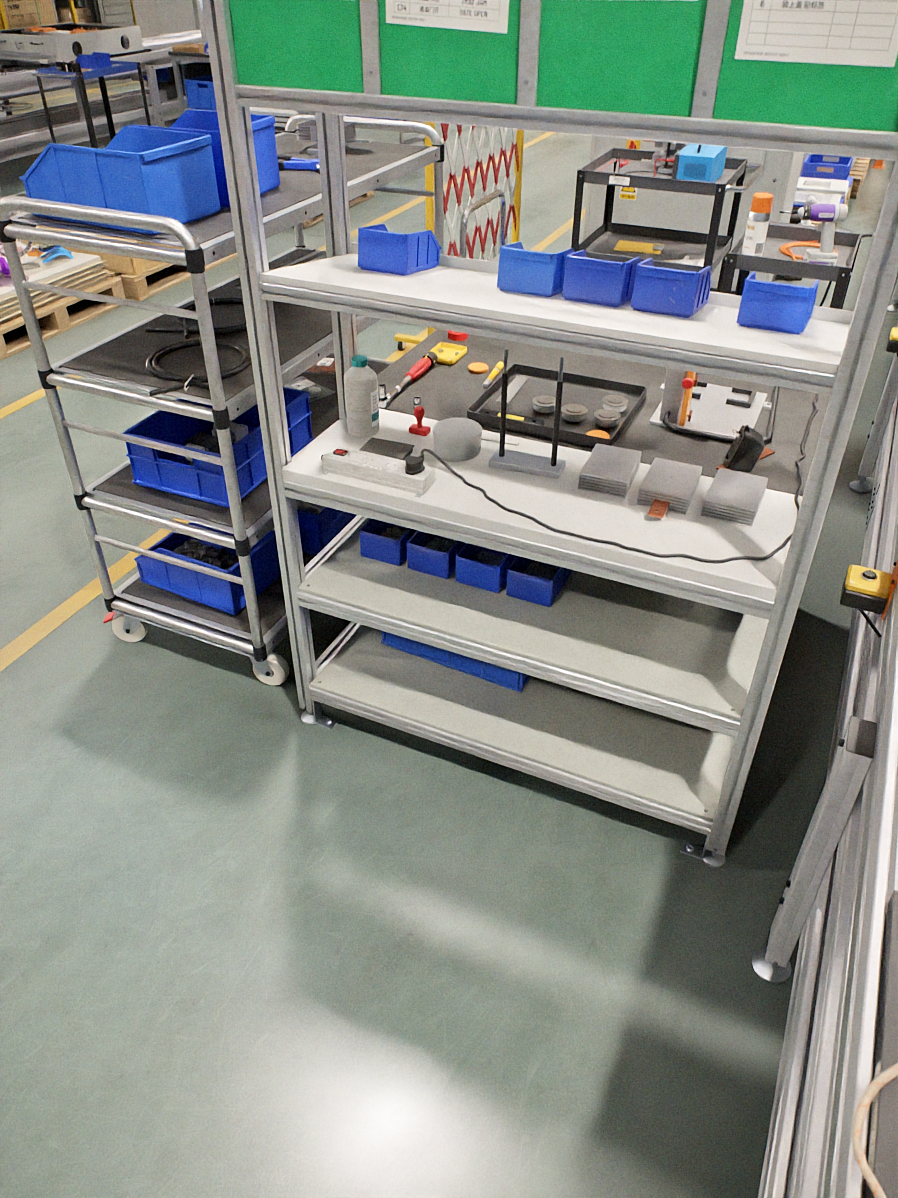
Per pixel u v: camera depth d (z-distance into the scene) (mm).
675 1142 1518
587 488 1789
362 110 1377
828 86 1120
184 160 1787
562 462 1851
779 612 1544
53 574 2840
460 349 2360
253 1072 1611
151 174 1722
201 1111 1558
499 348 2381
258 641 2271
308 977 1755
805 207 2793
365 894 1905
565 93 1253
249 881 1931
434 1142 1518
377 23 1302
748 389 2124
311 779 2161
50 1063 1623
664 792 1948
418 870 1953
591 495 1771
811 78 1123
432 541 2172
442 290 1592
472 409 2043
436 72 1311
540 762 2024
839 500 3200
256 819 2064
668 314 1525
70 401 3864
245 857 1981
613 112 1234
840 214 2784
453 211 6394
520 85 1265
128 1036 1663
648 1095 1579
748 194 4429
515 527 1685
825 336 1457
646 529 1672
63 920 1856
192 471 2172
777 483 1809
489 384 2179
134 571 2853
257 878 1937
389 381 2211
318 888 1917
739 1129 1534
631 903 1887
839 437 1337
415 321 1540
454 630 1922
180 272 5228
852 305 4824
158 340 2210
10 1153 1505
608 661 1841
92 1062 1625
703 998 1721
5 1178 1475
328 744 2252
